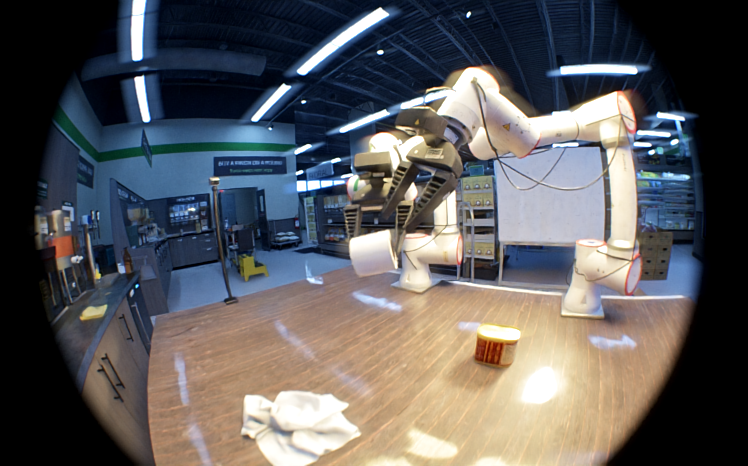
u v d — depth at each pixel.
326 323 0.719
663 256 1.199
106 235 3.288
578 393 0.225
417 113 0.303
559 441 0.148
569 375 0.285
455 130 0.344
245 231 4.362
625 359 0.215
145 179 4.241
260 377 0.429
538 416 0.226
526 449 0.169
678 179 1.593
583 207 1.689
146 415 0.404
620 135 0.290
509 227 2.314
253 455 0.205
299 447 0.231
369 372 0.464
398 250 0.376
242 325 0.684
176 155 4.913
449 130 0.344
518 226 2.228
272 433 0.266
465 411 0.303
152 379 0.300
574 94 4.361
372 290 0.998
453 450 0.221
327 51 3.538
